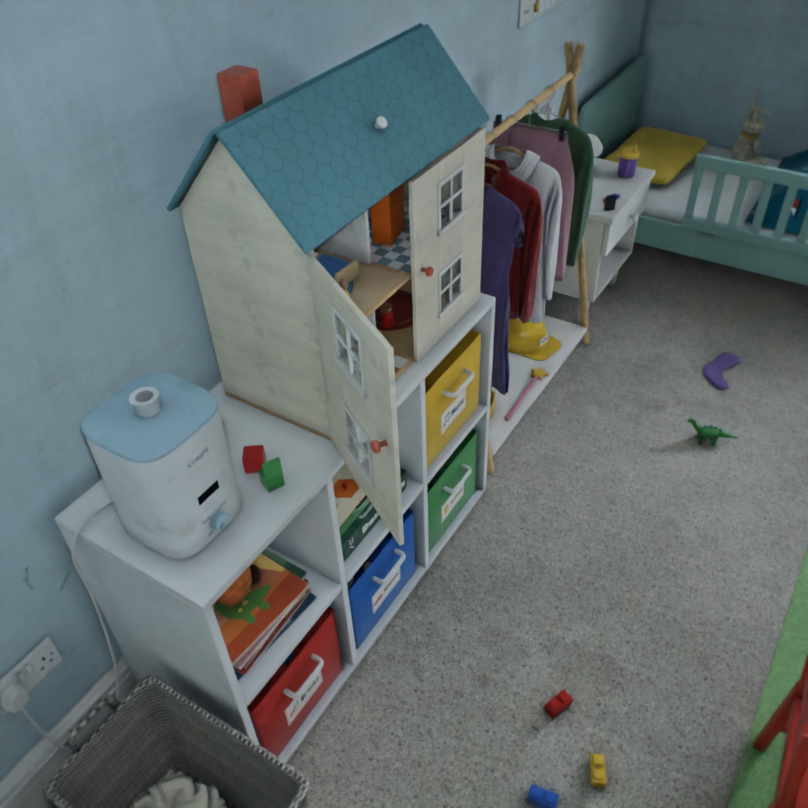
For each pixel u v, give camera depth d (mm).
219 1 1422
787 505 2345
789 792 1385
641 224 3215
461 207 1691
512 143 2317
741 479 2430
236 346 1576
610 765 1786
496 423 2532
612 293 3229
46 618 1569
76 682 1712
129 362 1530
